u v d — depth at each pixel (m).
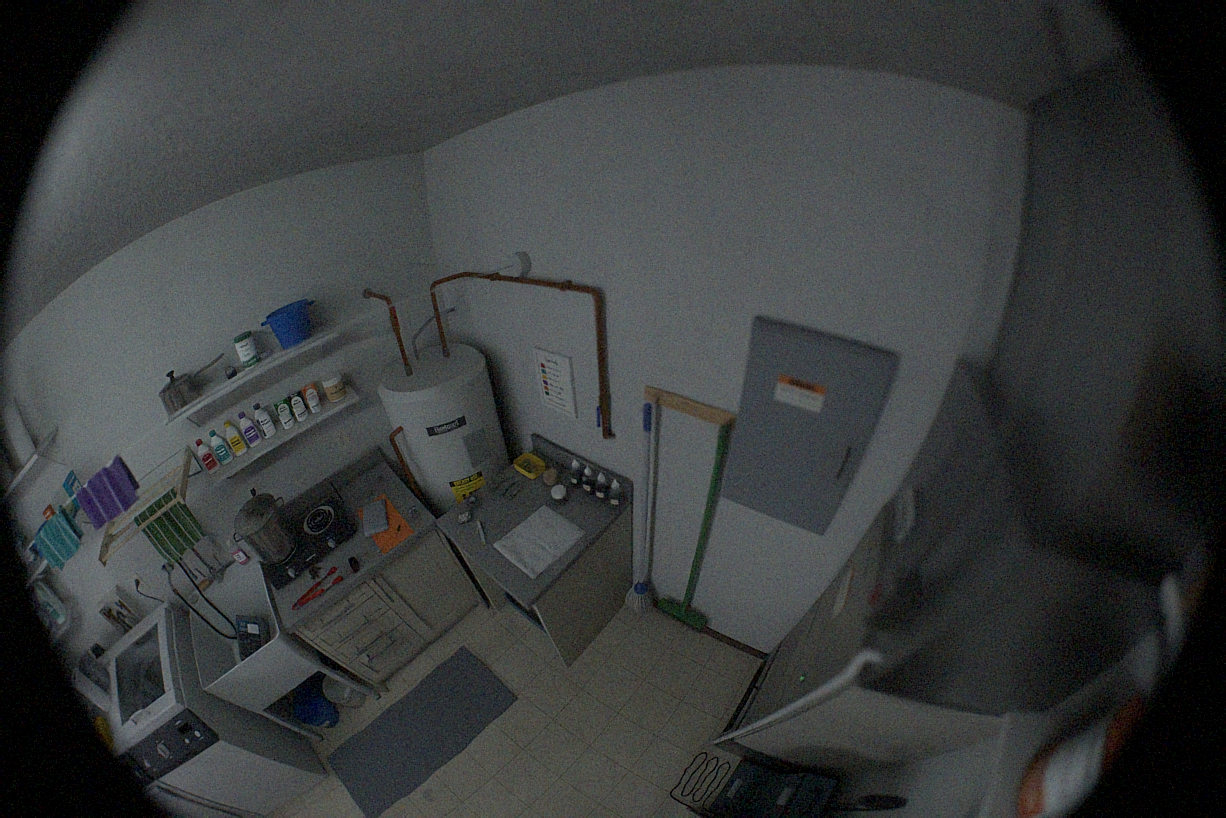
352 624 1.057
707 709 1.270
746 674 1.411
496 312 1.488
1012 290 0.421
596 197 0.956
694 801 0.836
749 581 1.275
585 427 1.453
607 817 0.789
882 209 0.553
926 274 0.548
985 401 0.401
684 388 1.075
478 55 0.469
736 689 1.345
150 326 0.525
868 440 0.738
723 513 1.200
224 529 0.898
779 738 0.676
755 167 0.676
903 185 0.500
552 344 1.353
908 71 0.347
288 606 0.833
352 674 1.249
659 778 0.967
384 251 1.384
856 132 0.507
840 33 0.313
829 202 0.618
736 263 0.814
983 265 0.451
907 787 0.316
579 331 1.236
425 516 1.339
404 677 1.327
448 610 1.542
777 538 1.097
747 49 0.470
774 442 0.902
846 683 0.422
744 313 0.859
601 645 1.630
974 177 0.387
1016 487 0.242
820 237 0.665
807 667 0.700
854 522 0.888
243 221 0.784
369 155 1.077
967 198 0.419
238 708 0.487
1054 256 0.238
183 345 0.683
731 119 0.648
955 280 0.508
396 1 0.215
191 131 0.200
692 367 1.025
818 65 0.469
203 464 0.813
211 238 0.684
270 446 0.986
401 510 1.355
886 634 0.422
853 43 0.330
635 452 1.336
